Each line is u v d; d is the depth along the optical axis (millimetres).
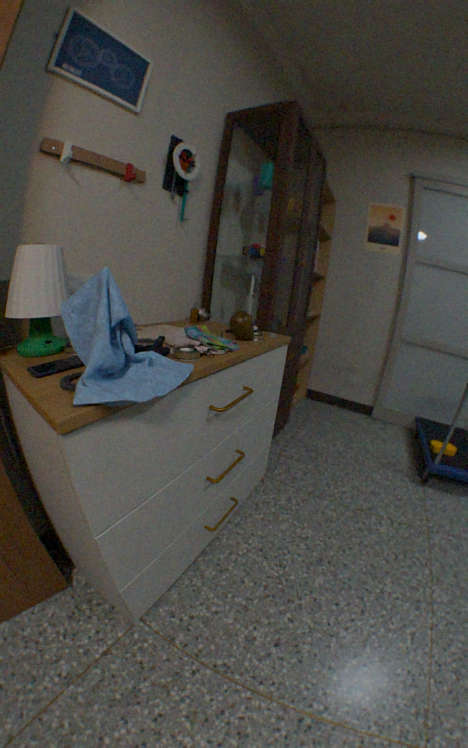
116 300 363
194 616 568
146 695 307
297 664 440
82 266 618
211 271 1094
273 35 796
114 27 309
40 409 273
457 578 655
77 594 528
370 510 1083
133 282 802
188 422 518
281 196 876
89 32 272
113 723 218
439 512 1037
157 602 589
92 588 567
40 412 276
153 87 536
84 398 287
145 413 399
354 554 841
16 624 349
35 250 368
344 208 1828
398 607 593
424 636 466
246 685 377
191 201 914
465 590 592
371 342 1997
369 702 306
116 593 419
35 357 428
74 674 298
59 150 410
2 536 368
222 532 917
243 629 546
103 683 304
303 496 1167
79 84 352
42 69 258
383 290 1858
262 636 527
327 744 218
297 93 1328
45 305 402
